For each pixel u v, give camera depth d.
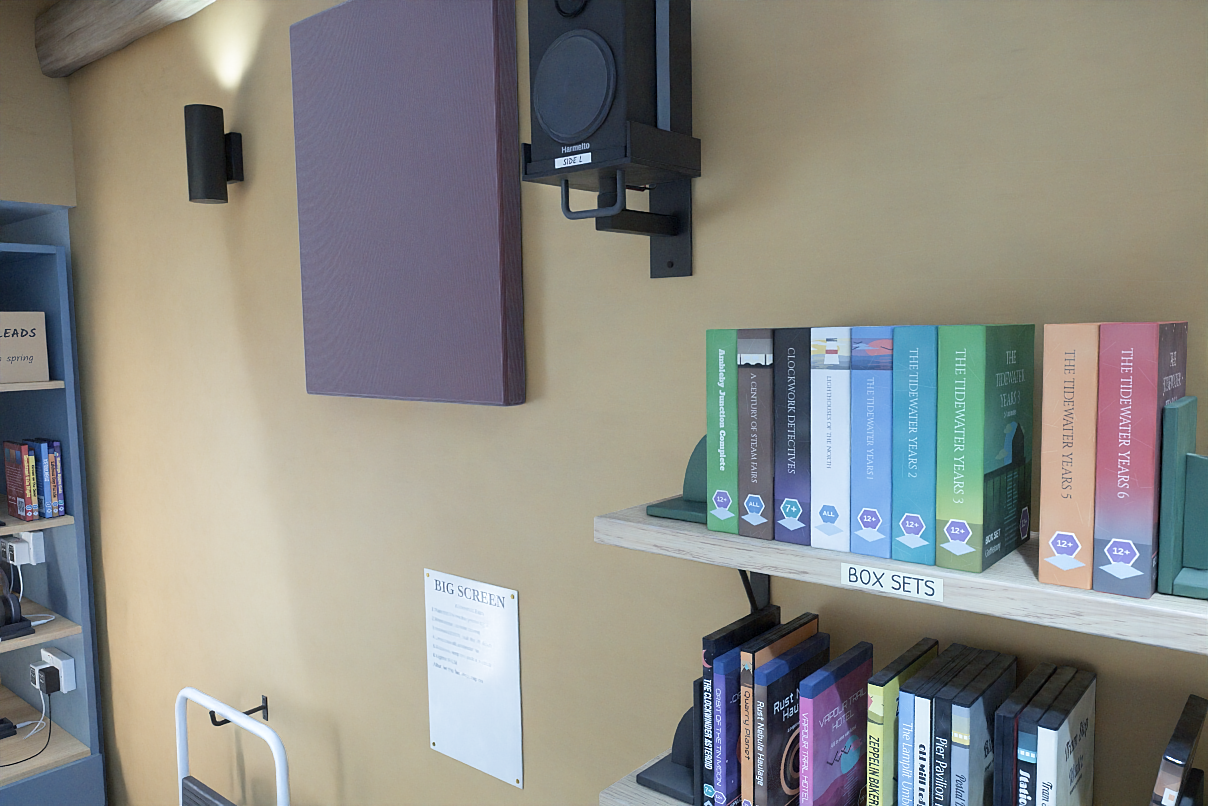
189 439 1.923
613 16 0.891
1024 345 0.762
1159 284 0.755
